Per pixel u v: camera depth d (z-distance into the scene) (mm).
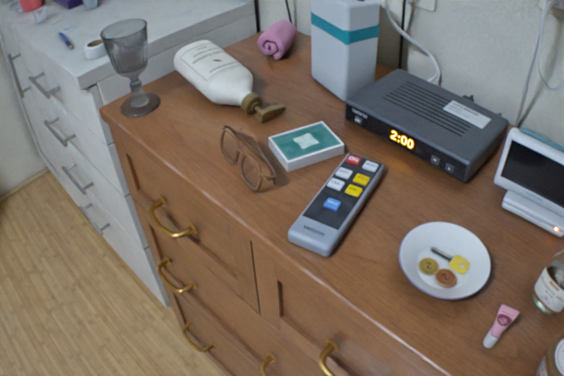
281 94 785
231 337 926
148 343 1383
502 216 559
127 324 1435
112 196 1138
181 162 663
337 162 649
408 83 722
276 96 781
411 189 603
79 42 929
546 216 527
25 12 1184
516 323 443
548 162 504
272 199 601
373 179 592
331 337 590
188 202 695
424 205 581
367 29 683
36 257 1648
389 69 842
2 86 1662
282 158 639
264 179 584
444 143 605
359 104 680
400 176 623
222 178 634
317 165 646
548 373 358
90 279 1571
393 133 651
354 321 505
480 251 495
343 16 658
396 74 744
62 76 963
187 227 733
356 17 659
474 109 666
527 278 485
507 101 715
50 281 1563
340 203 558
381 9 814
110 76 863
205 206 651
